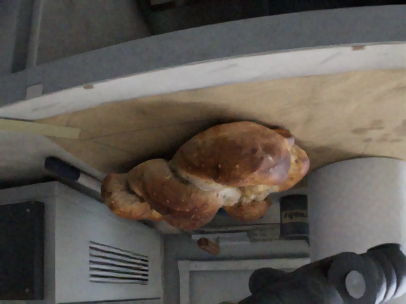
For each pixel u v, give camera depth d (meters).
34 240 0.369
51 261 0.384
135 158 0.356
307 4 0.478
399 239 0.340
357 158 0.346
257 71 0.209
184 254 0.867
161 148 0.331
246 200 0.334
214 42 0.198
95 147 0.324
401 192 0.342
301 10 0.481
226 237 0.633
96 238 0.474
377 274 0.085
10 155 0.333
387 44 0.173
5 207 0.380
